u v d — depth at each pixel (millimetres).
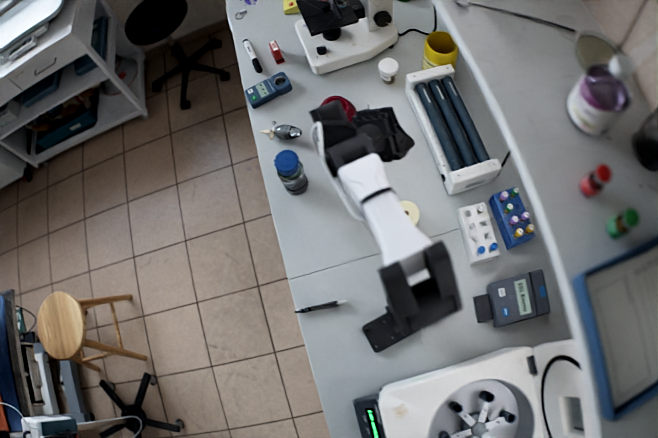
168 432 1822
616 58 344
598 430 361
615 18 445
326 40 1141
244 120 2201
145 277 2045
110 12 1921
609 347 377
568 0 510
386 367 944
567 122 460
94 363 1960
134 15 1827
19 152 2092
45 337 1557
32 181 2334
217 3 2191
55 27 1508
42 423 1011
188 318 1962
